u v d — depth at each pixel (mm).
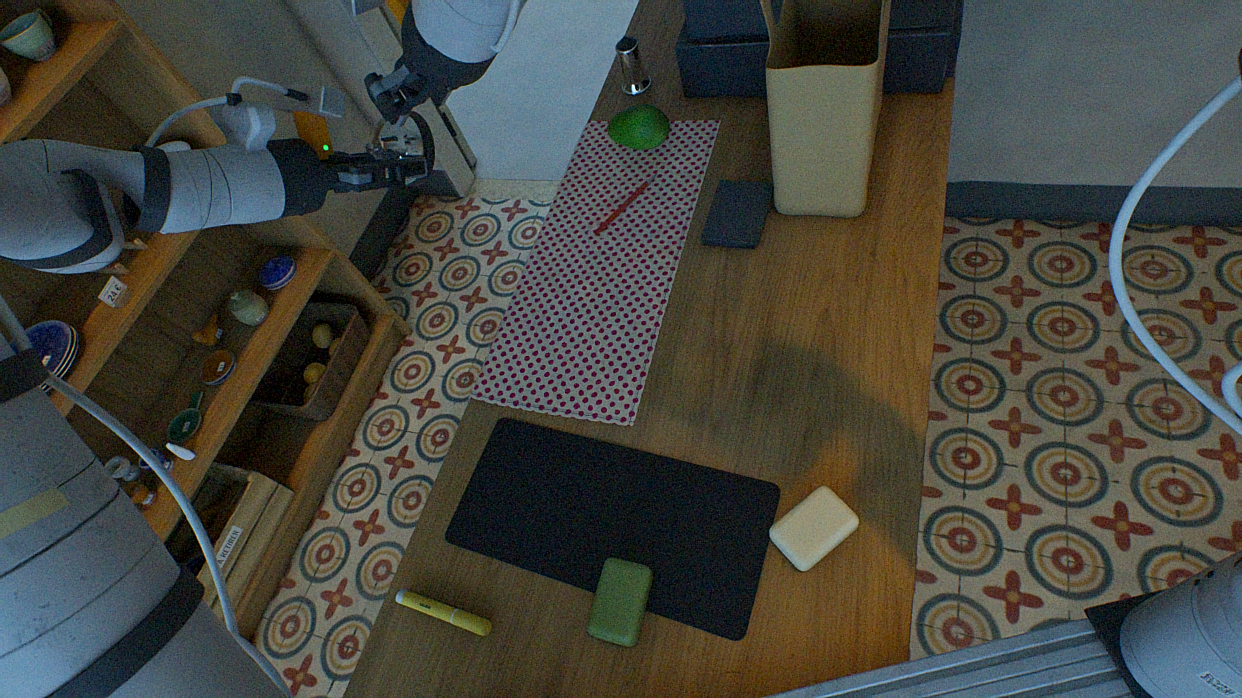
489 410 904
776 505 739
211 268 1865
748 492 754
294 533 1938
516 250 2353
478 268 2354
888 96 1015
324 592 1857
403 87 604
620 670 694
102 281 1496
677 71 1174
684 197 1014
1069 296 1750
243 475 1865
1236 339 1592
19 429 294
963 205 1919
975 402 1670
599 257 994
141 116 1602
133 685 311
